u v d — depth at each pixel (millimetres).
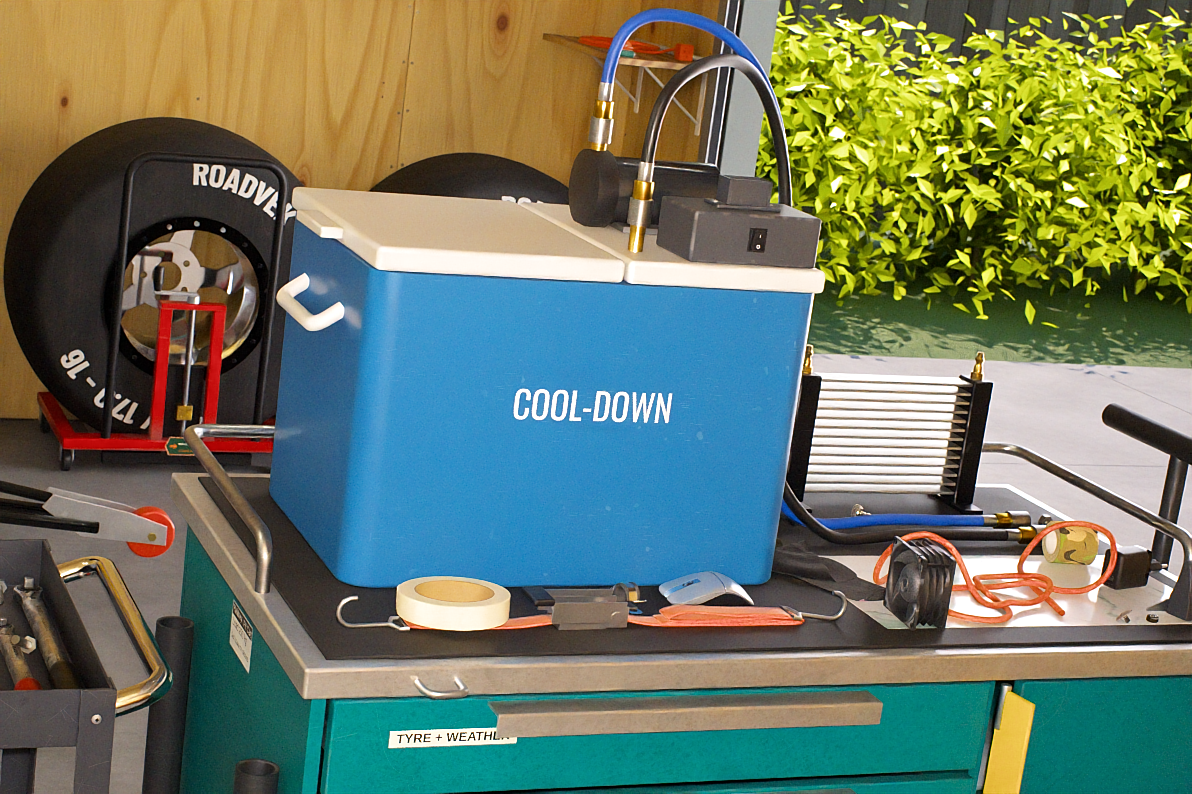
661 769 2191
